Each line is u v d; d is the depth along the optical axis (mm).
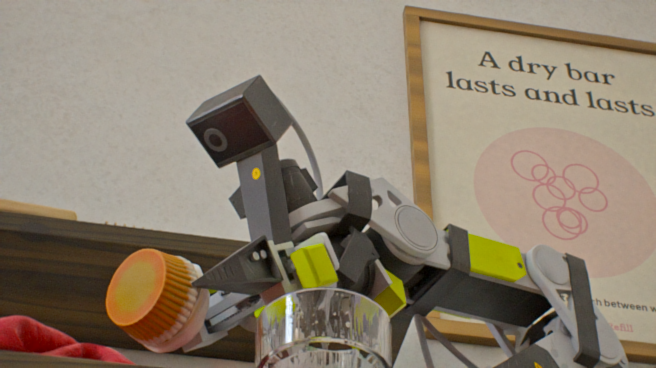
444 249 1120
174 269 909
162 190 1505
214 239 1260
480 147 1635
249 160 1037
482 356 1442
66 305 1304
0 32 1616
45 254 1247
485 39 1768
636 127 1714
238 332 1338
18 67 1584
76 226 1238
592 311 1166
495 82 1717
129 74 1612
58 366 687
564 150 1661
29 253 1245
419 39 1731
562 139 1673
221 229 1485
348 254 1042
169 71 1629
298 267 938
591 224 1588
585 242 1567
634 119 1723
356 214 1066
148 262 916
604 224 1592
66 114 1551
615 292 1526
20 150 1503
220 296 1020
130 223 1466
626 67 1787
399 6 1792
